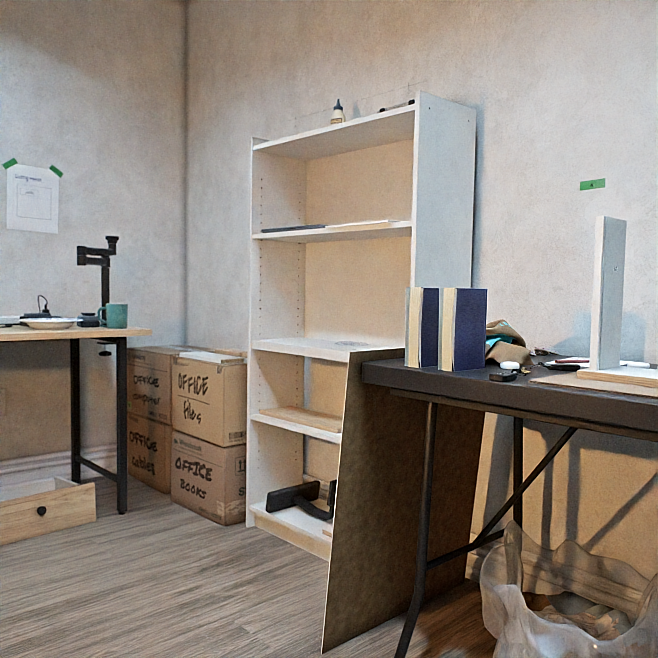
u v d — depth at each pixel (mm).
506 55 1898
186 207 3284
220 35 3005
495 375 1224
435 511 1826
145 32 3085
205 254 3164
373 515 1640
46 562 2088
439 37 2075
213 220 3101
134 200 3099
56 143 2837
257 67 2801
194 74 3186
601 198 1702
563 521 1812
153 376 2836
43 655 1565
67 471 2944
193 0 3170
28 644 1612
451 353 1354
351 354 1488
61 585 1930
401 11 2189
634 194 1639
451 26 2039
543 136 1819
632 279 1650
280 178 2423
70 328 2471
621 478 1687
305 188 2509
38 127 2781
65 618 1740
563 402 1119
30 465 2833
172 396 2680
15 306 2763
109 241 2678
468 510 1945
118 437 2513
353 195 2322
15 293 2760
